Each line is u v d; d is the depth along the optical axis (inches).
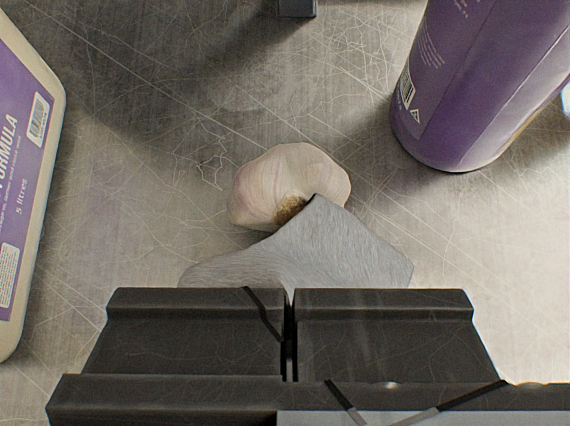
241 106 13.26
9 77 10.18
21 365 11.48
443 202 12.35
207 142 12.98
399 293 2.84
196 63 13.67
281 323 2.77
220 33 13.93
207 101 13.33
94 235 12.34
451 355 2.50
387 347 2.56
